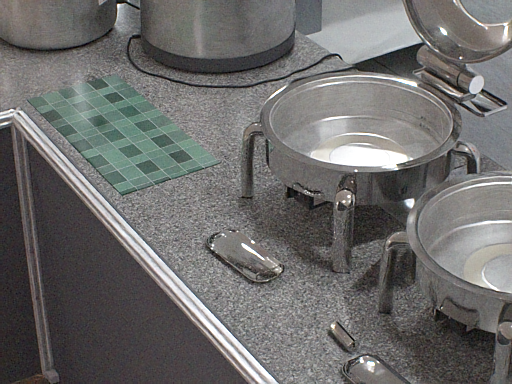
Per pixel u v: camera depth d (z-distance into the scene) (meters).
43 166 2.151
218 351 1.716
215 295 2.587
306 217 2.820
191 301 1.726
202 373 1.790
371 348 2.443
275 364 2.407
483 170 2.977
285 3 3.384
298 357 2.423
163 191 2.913
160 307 1.858
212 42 3.327
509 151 4.528
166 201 2.878
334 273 2.646
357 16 5.330
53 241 2.222
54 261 2.251
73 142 3.095
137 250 1.819
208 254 2.706
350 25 5.257
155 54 3.426
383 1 5.457
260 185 2.931
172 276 1.766
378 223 2.798
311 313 2.535
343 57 5.013
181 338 1.821
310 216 2.823
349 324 2.505
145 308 1.914
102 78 3.372
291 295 2.585
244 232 2.774
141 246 1.832
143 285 1.893
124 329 2.026
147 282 1.875
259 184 2.934
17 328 2.390
